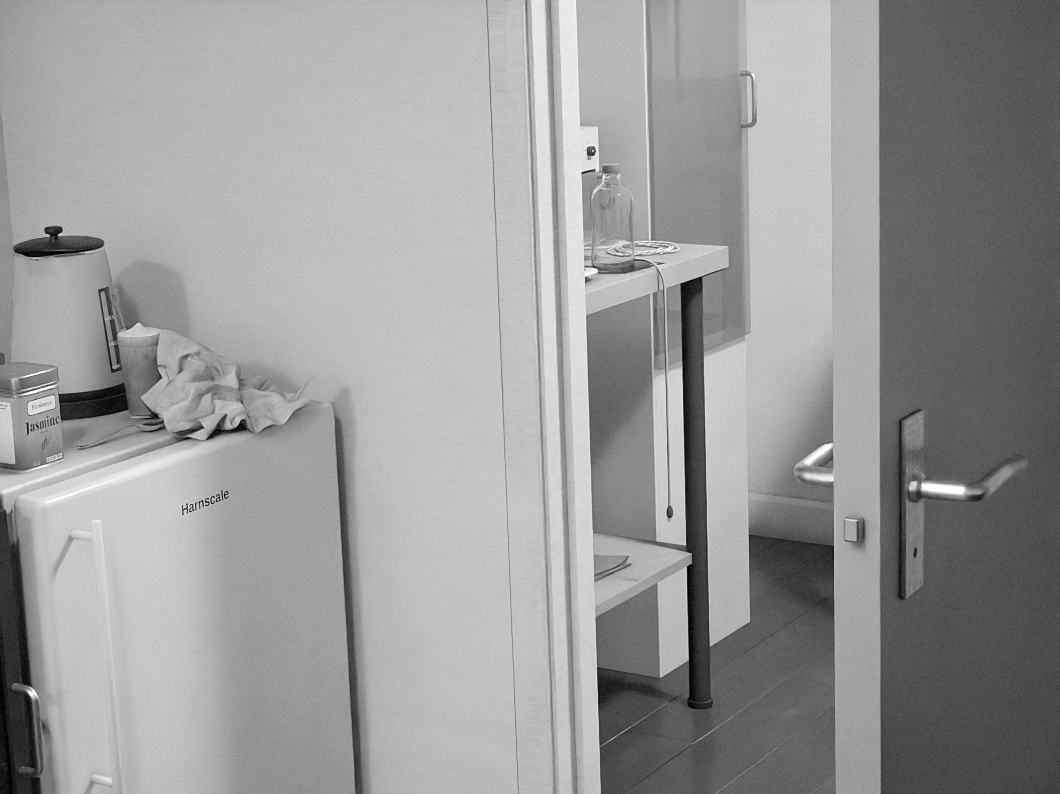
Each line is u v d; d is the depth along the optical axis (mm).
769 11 4997
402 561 3040
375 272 2964
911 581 1831
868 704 1814
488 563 2962
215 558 2815
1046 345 2104
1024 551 2097
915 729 1882
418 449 2986
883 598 1794
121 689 2690
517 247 2835
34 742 2550
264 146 3021
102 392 2947
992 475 1813
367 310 2984
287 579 2942
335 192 2972
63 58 3184
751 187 5111
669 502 3910
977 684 2011
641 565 4067
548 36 2806
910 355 1802
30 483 2622
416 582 3034
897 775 1854
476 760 3042
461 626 3008
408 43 2860
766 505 5245
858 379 1758
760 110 5059
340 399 3040
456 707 3042
